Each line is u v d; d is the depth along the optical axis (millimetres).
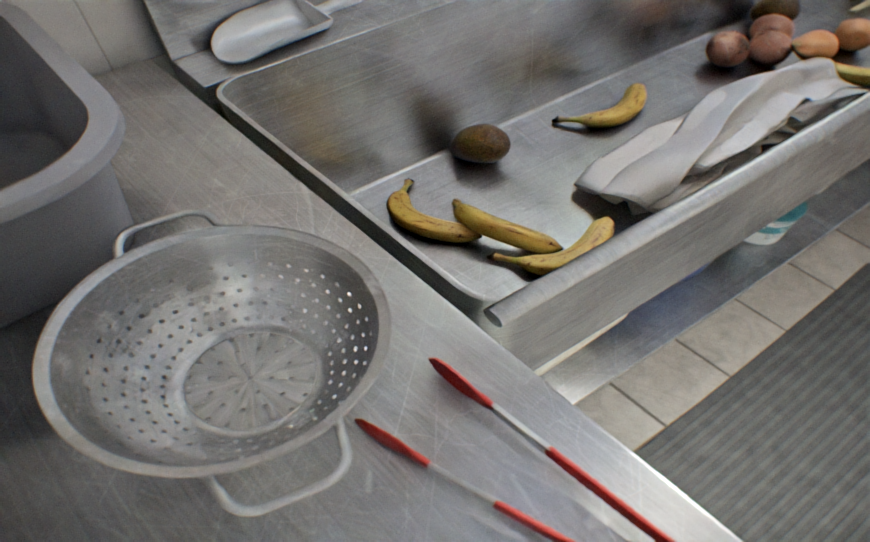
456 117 977
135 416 379
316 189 626
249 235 409
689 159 850
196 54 744
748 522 1167
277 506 290
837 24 1249
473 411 417
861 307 1482
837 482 1207
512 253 868
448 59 879
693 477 1228
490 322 531
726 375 1385
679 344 1441
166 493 387
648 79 1132
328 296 424
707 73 1140
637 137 942
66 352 363
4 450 408
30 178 374
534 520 348
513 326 543
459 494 382
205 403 407
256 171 585
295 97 775
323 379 414
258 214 548
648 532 348
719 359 1410
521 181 965
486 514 373
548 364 1066
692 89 1108
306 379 416
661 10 1087
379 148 926
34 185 370
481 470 391
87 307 381
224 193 567
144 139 623
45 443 411
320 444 406
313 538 367
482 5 843
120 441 347
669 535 361
